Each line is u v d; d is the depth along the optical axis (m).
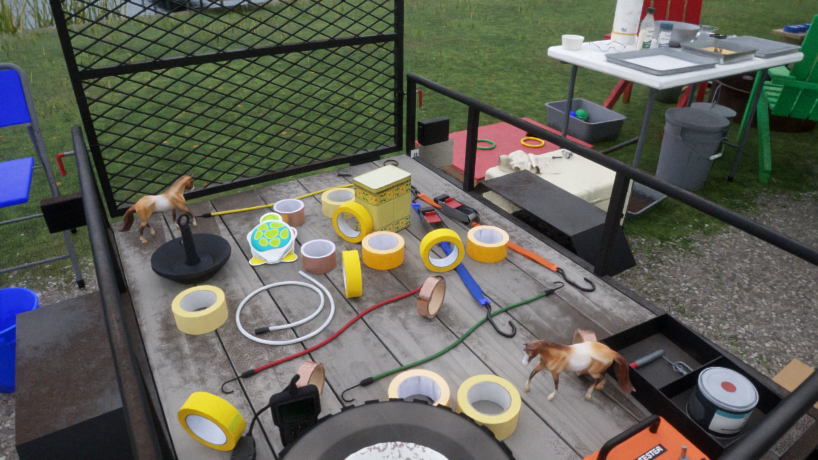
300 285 1.318
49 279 2.017
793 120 3.629
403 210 1.531
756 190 2.833
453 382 1.053
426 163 1.980
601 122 3.278
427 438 0.811
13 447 1.361
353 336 1.163
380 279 1.347
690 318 1.893
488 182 1.749
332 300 1.256
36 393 0.940
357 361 1.098
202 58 1.512
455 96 1.693
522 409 0.996
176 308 1.152
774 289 2.050
